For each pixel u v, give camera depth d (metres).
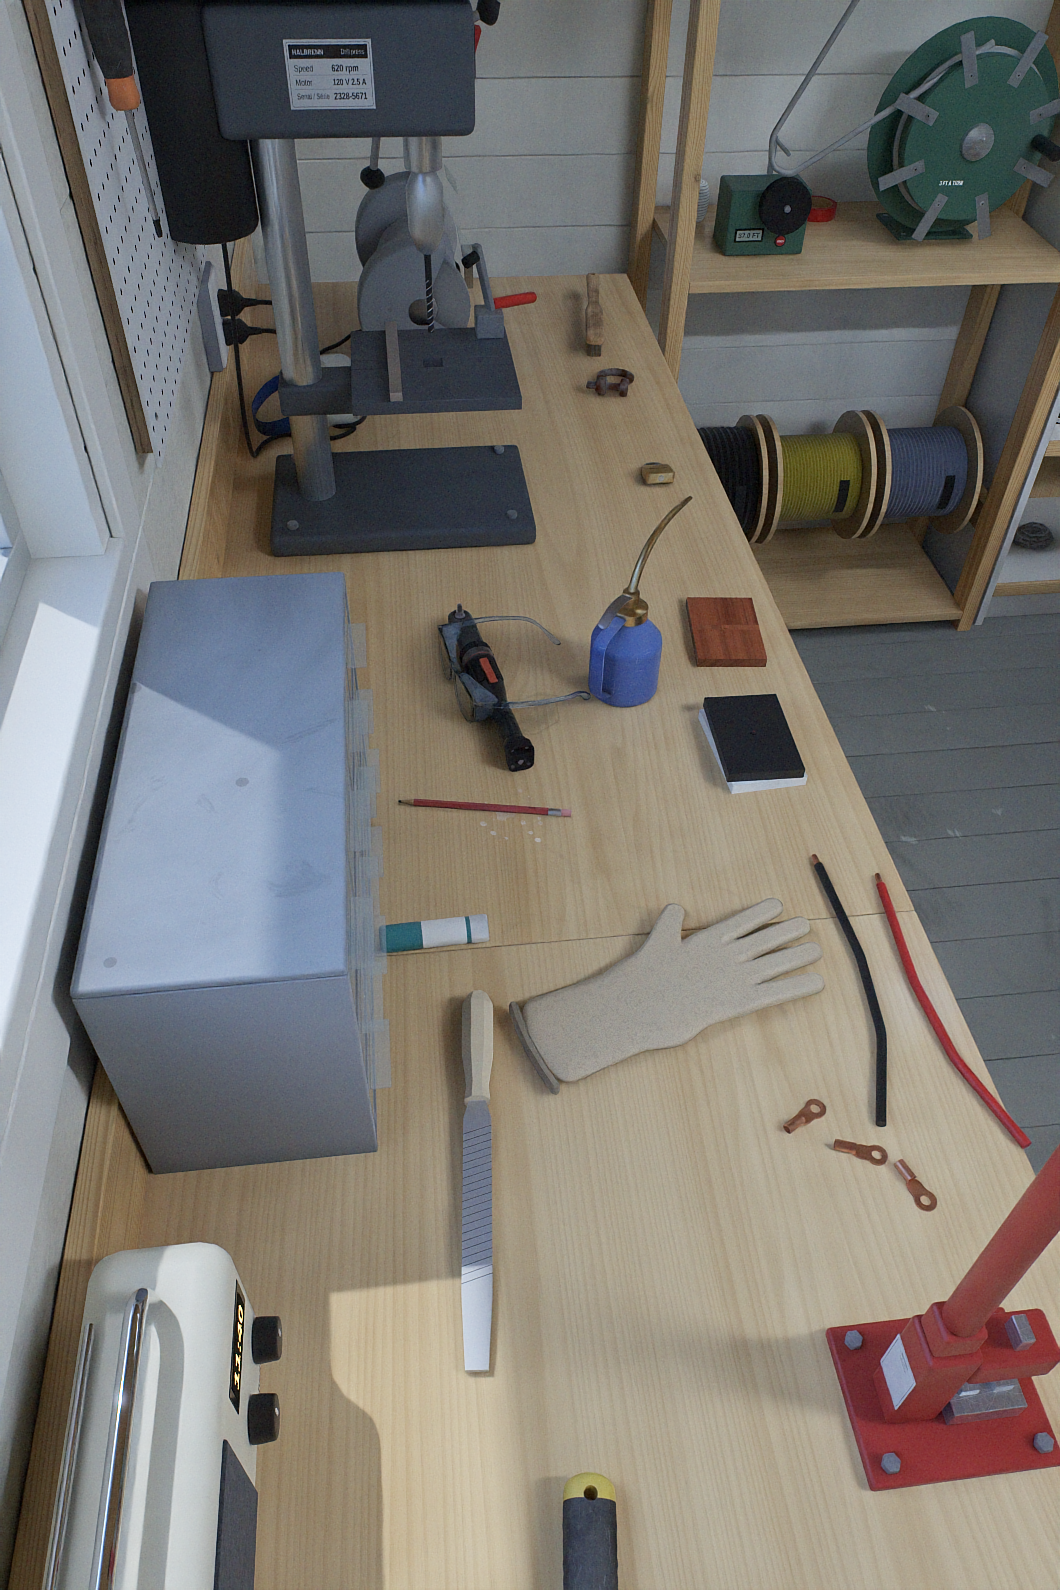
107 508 0.960
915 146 2.141
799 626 2.791
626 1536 0.708
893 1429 0.745
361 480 1.533
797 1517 0.717
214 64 1.116
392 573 1.433
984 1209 0.861
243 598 0.986
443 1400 0.761
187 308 1.303
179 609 0.973
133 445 1.091
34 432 0.874
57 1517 0.571
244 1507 0.651
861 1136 0.902
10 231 0.776
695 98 1.939
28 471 0.896
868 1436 0.741
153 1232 0.837
